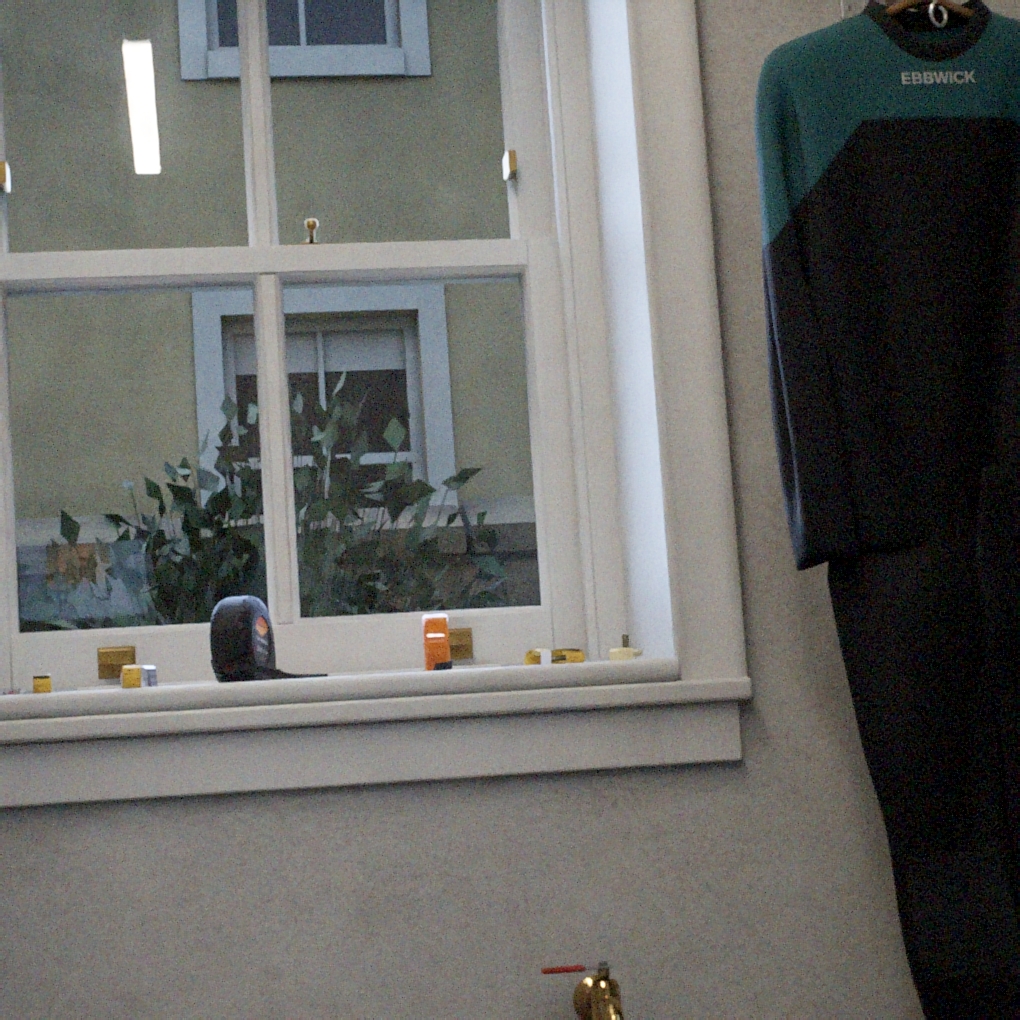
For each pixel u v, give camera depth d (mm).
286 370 2865
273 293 2864
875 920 2563
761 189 2425
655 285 2620
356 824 2496
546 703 2513
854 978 2550
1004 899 2341
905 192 2446
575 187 2915
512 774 2514
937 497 2407
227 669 2537
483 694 2506
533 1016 2493
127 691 2453
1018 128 2487
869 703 2362
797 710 2586
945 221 2448
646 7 2670
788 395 2383
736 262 2653
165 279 2850
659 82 2658
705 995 2524
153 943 2447
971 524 2414
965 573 2394
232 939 2460
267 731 2482
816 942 2550
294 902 2475
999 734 2380
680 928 2530
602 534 2854
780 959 2541
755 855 2554
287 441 2842
